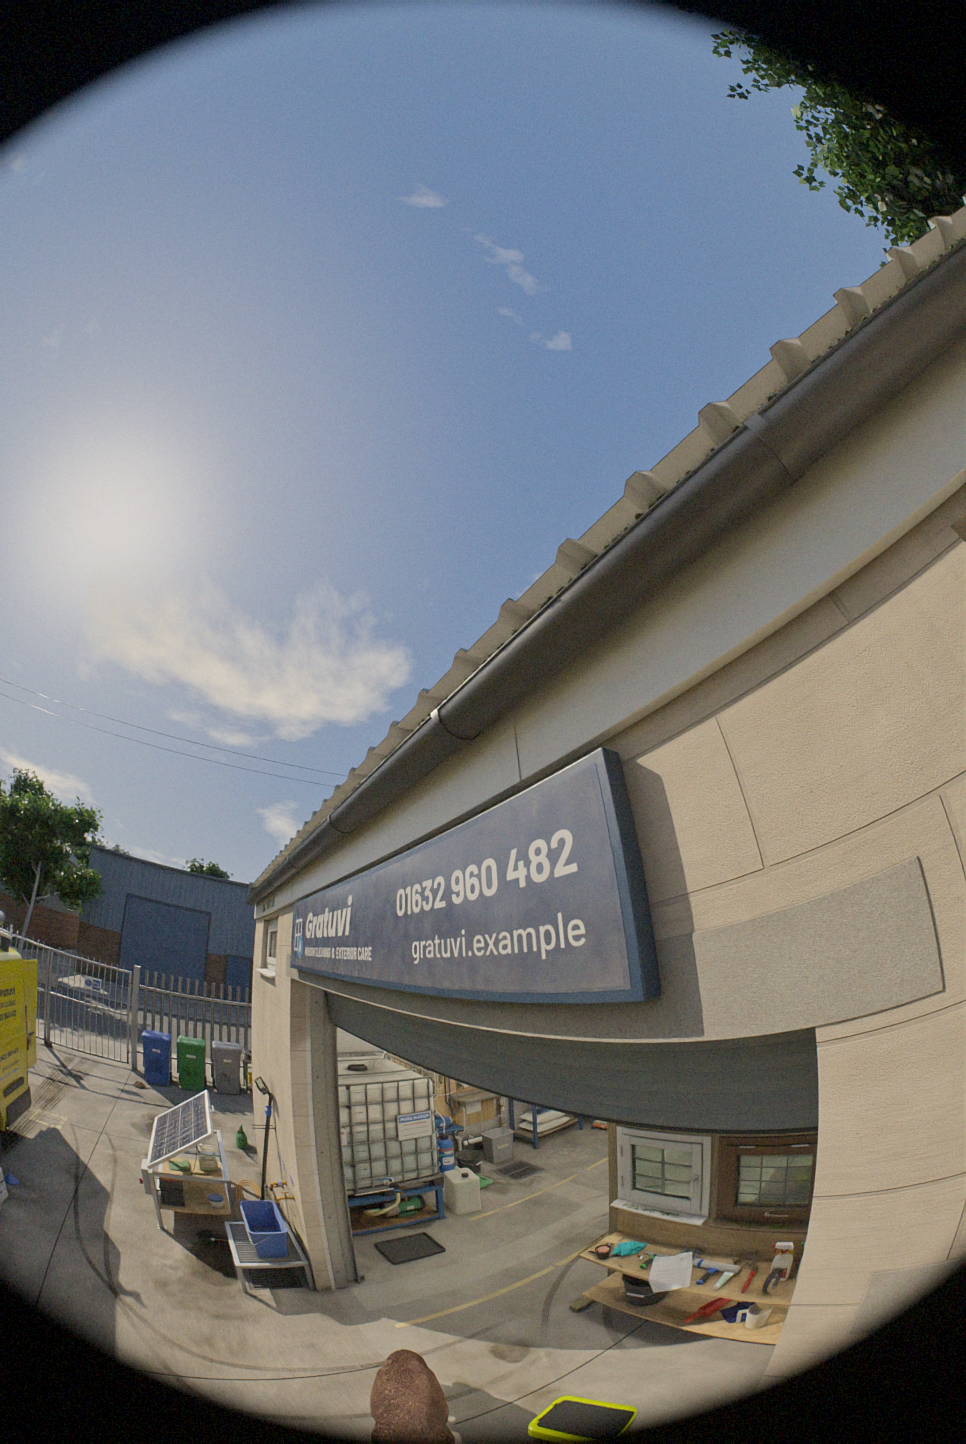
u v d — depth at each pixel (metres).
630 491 0.684
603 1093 0.642
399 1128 2.176
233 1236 0.867
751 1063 0.434
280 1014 2.082
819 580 0.384
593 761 0.628
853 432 0.331
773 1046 0.419
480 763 0.927
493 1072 0.919
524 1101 0.803
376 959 1.050
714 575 0.530
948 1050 0.118
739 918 0.395
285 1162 1.470
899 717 0.294
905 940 0.218
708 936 0.417
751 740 0.457
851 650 0.359
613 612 0.610
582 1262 1.010
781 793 0.403
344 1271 0.839
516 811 0.749
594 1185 2.082
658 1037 0.408
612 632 0.690
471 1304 0.669
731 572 0.504
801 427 0.333
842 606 0.375
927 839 0.236
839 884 0.308
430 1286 0.846
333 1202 1.217
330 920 1.475
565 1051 0.754
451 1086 3.541
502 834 0.762
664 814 0.540
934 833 0.231
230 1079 4.099
